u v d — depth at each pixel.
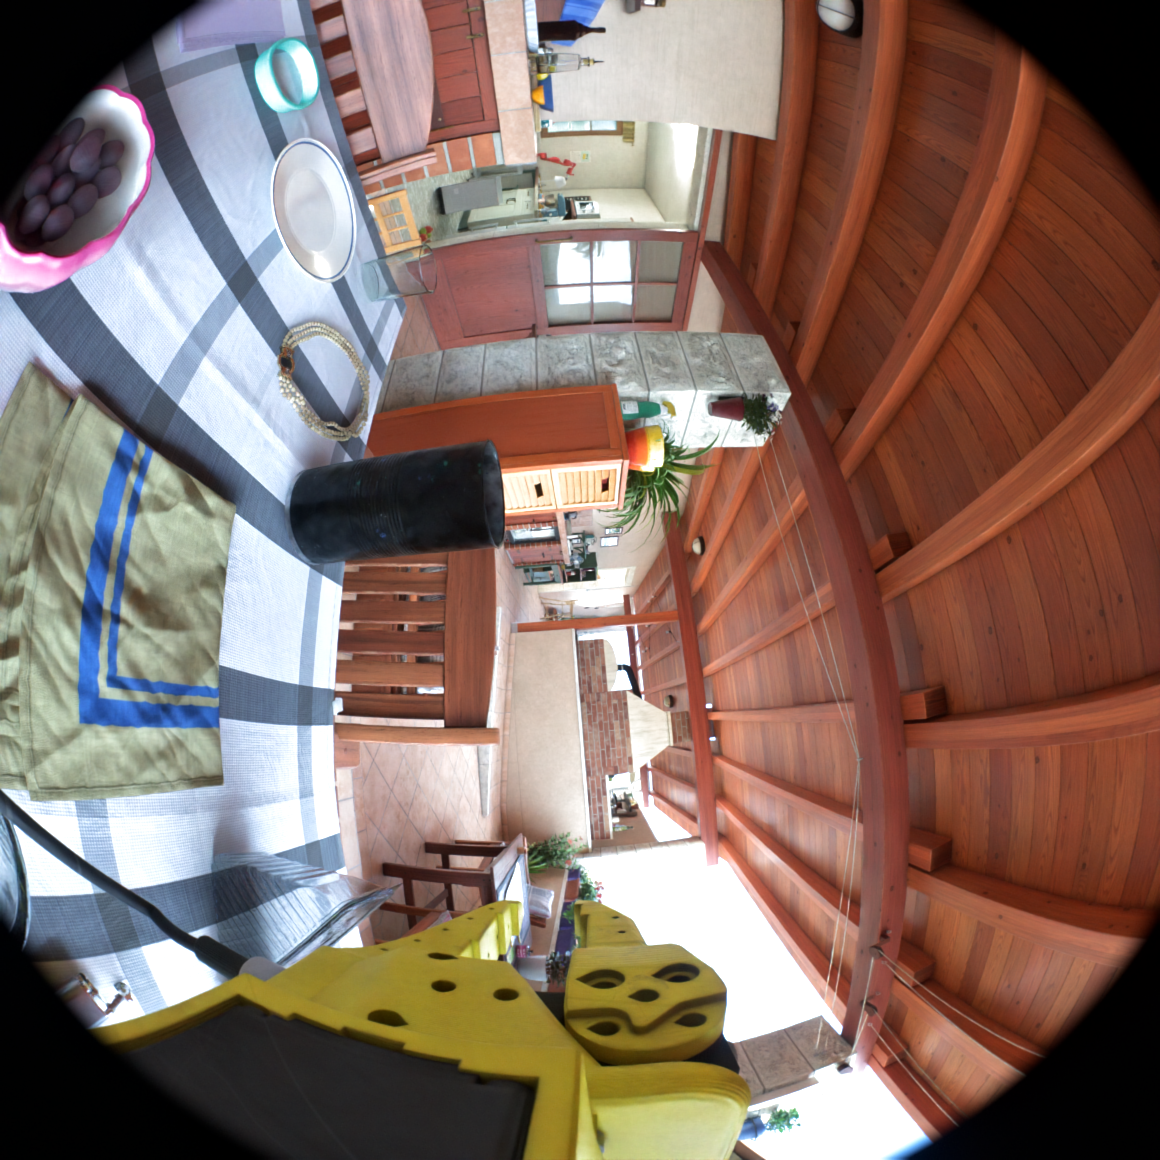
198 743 0.187
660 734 5.580
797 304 1.843
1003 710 0.774
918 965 0.717
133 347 0.134
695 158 1.872
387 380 1.844
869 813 1.216
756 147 1.510
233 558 0.259
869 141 0.676
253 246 0.226
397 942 0.057
